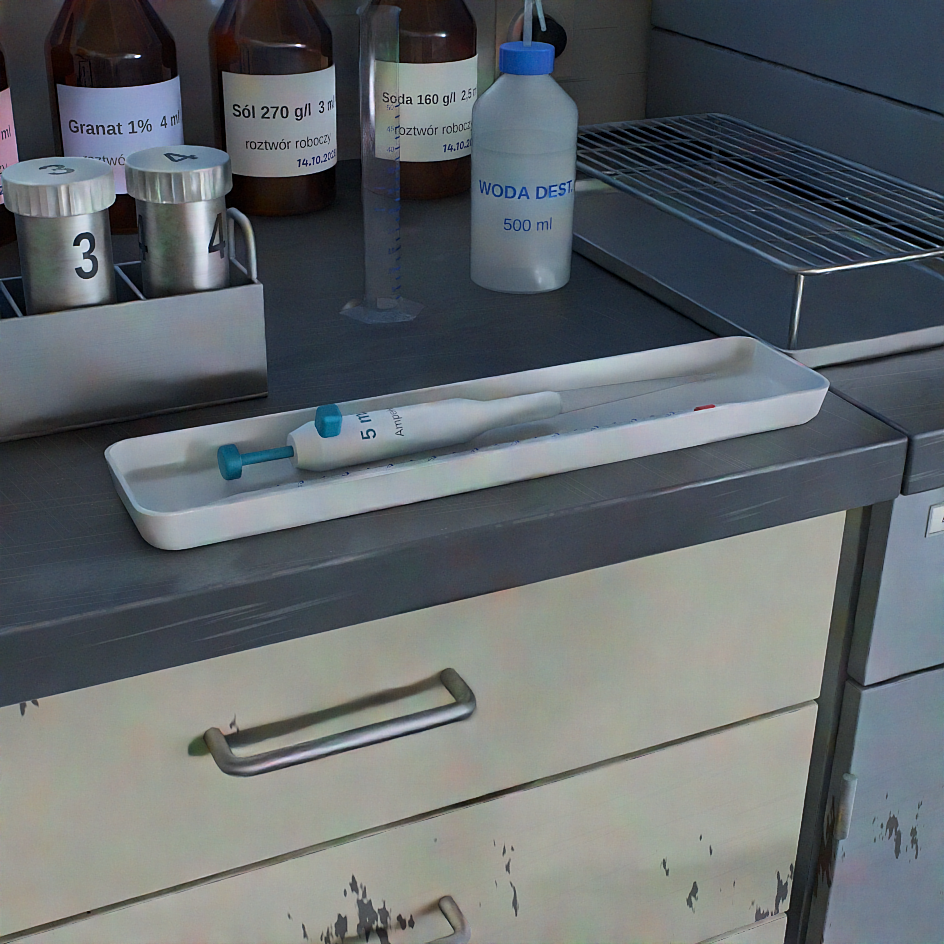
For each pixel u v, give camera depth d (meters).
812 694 0.926
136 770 0.729
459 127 1.228
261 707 0.746
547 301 1.026
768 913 1.000
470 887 0.865
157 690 0.715
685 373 0.890
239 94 1.151
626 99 1.473
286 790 0.775
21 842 0.717
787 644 0.897
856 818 0.998
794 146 1.185
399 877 0.837
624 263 1.057
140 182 0.805
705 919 0.973
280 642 0.735
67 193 0.775
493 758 0.830
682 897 0.953
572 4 1.401
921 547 0.913
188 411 0.850
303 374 0.901
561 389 0.857
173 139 1.139
